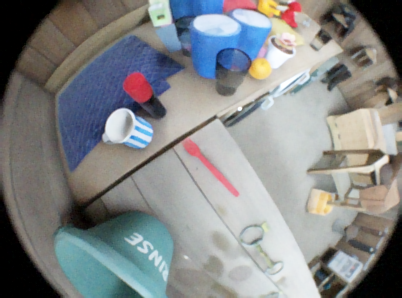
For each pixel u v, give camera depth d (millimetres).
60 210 208
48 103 290
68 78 345
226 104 324
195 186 297
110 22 286
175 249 273
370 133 699
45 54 162
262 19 203
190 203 291
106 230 152
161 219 284
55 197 213
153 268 137
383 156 345
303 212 1124
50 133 280
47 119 275
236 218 286
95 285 107
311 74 875
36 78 194
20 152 123
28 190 121
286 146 1223
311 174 1183
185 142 310
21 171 114
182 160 304
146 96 204
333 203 940
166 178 298
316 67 724
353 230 695
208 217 287
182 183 297
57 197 221
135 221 223
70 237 87
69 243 112
